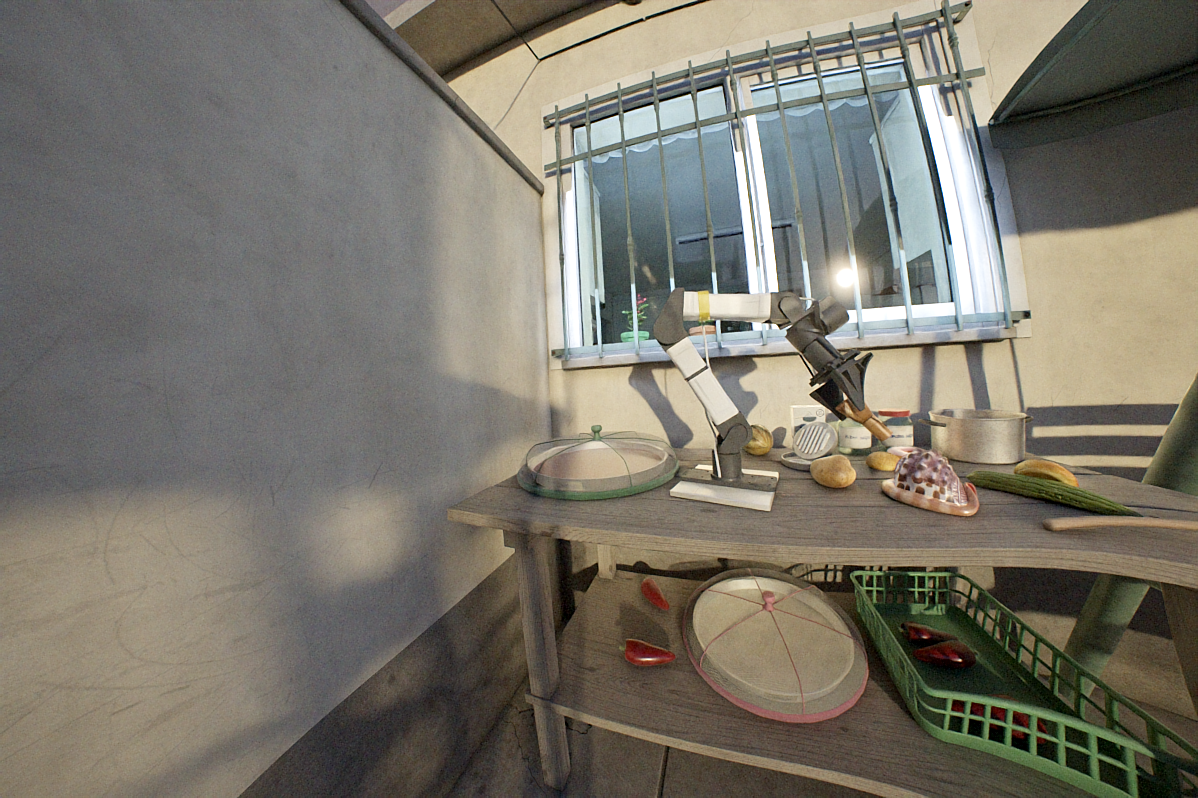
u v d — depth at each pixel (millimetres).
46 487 224
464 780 586
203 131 313
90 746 240
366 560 500
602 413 1127
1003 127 684
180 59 296
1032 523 350
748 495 556
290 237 419
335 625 432
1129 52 559
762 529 452
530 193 1134
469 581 728
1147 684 629
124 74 266
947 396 785
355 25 487
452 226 757
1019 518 368
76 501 233
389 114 576
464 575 715
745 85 976
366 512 513
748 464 782
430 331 683
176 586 279
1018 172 708
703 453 926
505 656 814
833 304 583
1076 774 364
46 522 224
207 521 310
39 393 223
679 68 1024
